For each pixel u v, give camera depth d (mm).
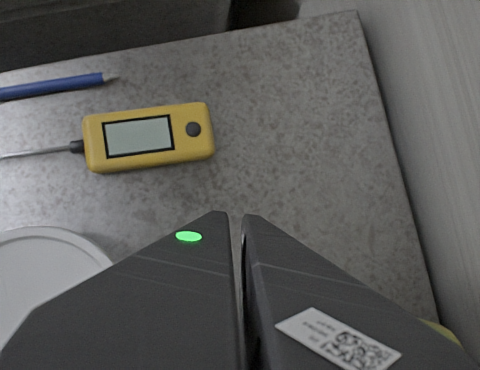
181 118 323
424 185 355
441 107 312
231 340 52
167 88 342
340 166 350
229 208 337
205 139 323
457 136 301
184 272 69
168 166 336
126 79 340
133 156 316
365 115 357
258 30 355
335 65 359
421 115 338
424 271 348
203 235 86
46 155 327
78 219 325
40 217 322
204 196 336
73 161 329
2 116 327
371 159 353
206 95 345
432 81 315
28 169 325
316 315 60
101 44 545
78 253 279
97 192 328
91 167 314
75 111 333
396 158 356
